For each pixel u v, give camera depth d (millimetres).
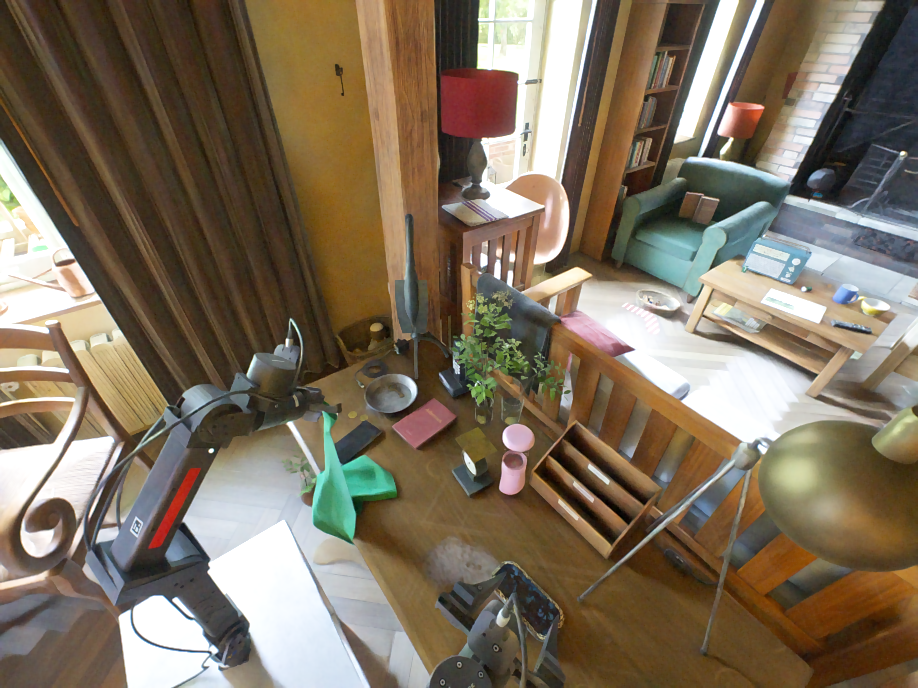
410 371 1415
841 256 3777
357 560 1665
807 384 2494
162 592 579
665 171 3802
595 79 2575
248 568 961
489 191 2070
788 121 3733
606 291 3265
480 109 1681
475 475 1034
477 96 1653
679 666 796
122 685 1363
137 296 1669
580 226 3619
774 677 785
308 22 1687
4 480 1444
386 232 1670
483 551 957
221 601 708
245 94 1552
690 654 811
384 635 1480
